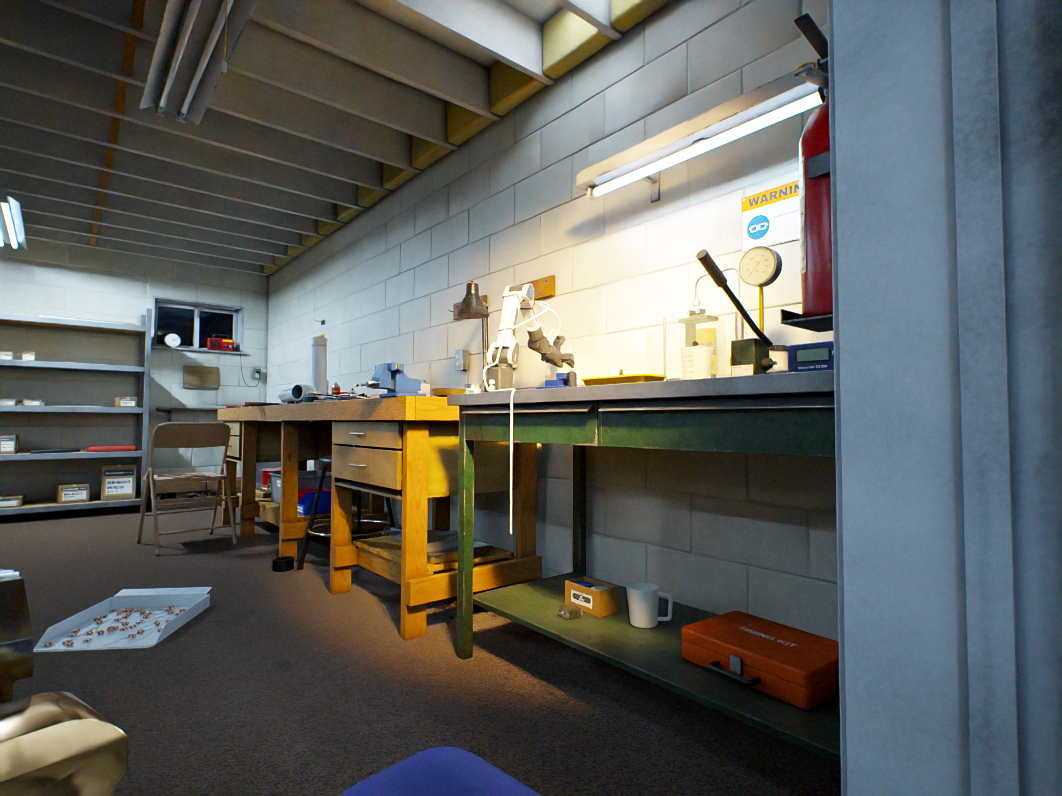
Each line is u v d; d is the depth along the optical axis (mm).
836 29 664
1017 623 525
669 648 1529
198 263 5590
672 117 2088
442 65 2687
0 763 612
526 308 2107
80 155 3417
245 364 5944
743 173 1863
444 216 3323
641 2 2108
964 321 553
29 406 4510
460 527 1960
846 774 645
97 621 2244
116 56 2545
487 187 2992
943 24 583
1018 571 526
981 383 541
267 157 3336
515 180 2808
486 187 2999
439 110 3143
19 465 4798
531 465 2505
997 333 533
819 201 799
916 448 591
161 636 2086
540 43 2542
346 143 3217
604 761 1352
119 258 5280
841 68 659
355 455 2446
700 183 1989
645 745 1420
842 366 649
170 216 4402
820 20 1685
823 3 1680
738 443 1170
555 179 2578
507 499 2786
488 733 1472
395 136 3414
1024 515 523
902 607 597
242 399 5915
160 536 3965
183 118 2536
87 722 678
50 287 4959
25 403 4524
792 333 1724
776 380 1081
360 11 2431
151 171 3646
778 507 1741
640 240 2189
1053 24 517
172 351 5530
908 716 590
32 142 3278
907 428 598
